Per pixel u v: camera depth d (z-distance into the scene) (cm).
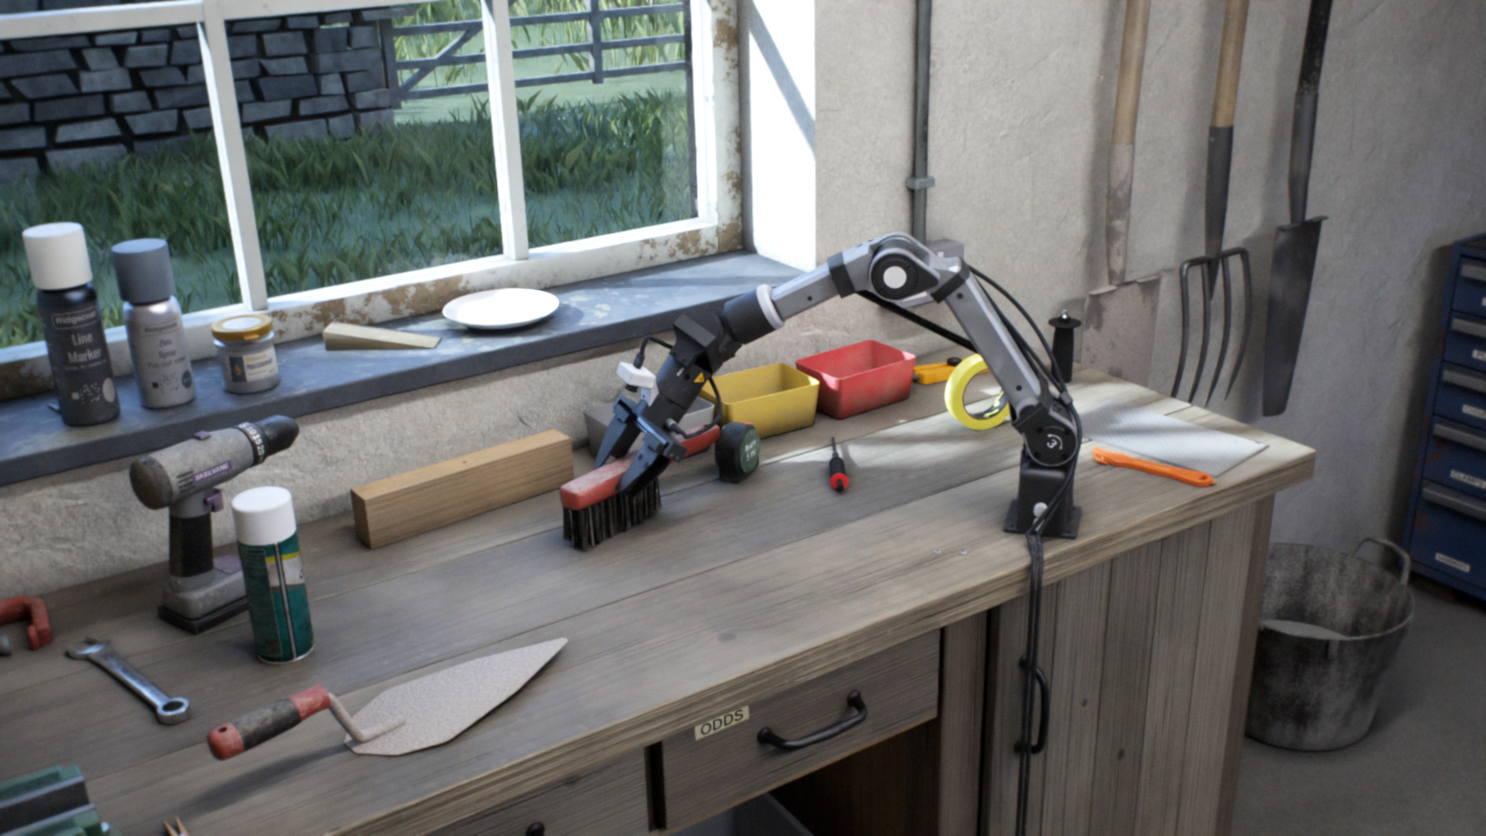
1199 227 271.7
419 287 207.6
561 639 154.7
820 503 187.9
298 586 152.6
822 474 196.4
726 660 152.6
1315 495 324.4
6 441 167.4
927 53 218.4
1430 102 302.0
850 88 215.2
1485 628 324.9
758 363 221.6
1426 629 325.1
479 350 193.0
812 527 181.4
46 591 171.1
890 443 205.7
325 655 155.8
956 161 231.8
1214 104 253.7
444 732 140.7
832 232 221.9
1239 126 269.2
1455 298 313.1
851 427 211.7
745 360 220.0
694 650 154.7
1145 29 234.0
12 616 163.6
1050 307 255.2
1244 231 279.9
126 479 172.3
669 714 146.3
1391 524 347.9
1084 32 239.0
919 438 207.1
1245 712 218.1
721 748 157.2
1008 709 181.2
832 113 214.8
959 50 224.9
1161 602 192.9
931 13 216.6
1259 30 263.9
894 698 170.9
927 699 174.4
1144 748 201.7
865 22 213.0
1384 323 318.4
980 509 184.9
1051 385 225.4
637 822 153.5
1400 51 290.4
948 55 224.0
